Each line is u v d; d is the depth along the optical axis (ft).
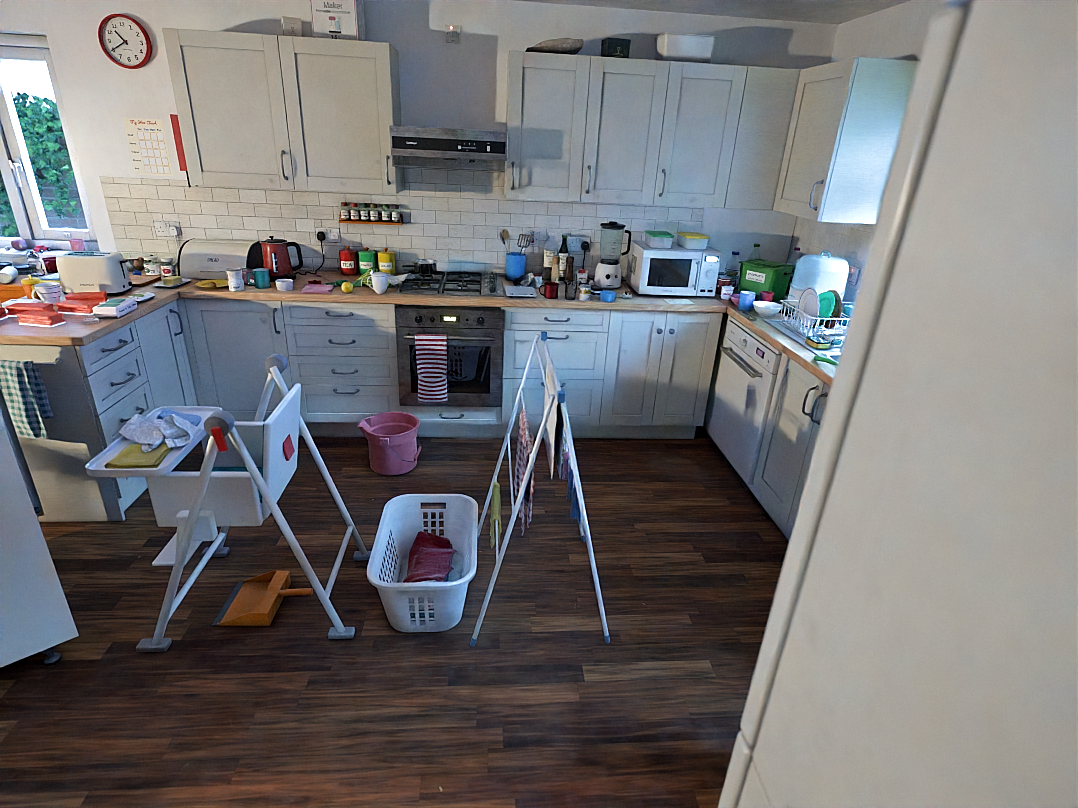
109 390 8.421
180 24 10.131
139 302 9.210
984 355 1.892
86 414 8.129
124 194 11.119
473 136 9.796
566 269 11.814
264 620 7.082
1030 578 1.723
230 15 10.134
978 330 1.916
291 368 10.807
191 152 9.975
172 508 6.233
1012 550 1.783
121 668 6.465
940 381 2.073
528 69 9.886
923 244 2.162
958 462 1.990
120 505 8.773
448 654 6.854
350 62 9.647
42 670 6.393
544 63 9.846
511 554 8.574
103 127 10.665
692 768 5.727
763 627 7.485
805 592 2.923
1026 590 1.735
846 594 2.593
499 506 7.624
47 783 5.309
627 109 10.252
